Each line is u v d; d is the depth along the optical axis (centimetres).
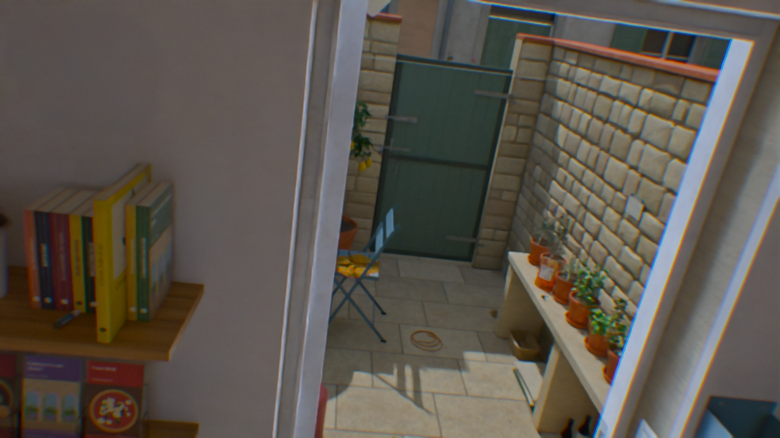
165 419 121.7
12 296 97.7
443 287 457.1
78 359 104.3
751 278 115.7
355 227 450.7
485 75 440.9
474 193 475.7
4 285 97.0
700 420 128.0
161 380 118.1
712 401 126.1
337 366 340.5
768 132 114.0
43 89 96.1
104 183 102.5
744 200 118.3
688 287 132.9
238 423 123.0
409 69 436.6
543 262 334.5
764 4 96.5
